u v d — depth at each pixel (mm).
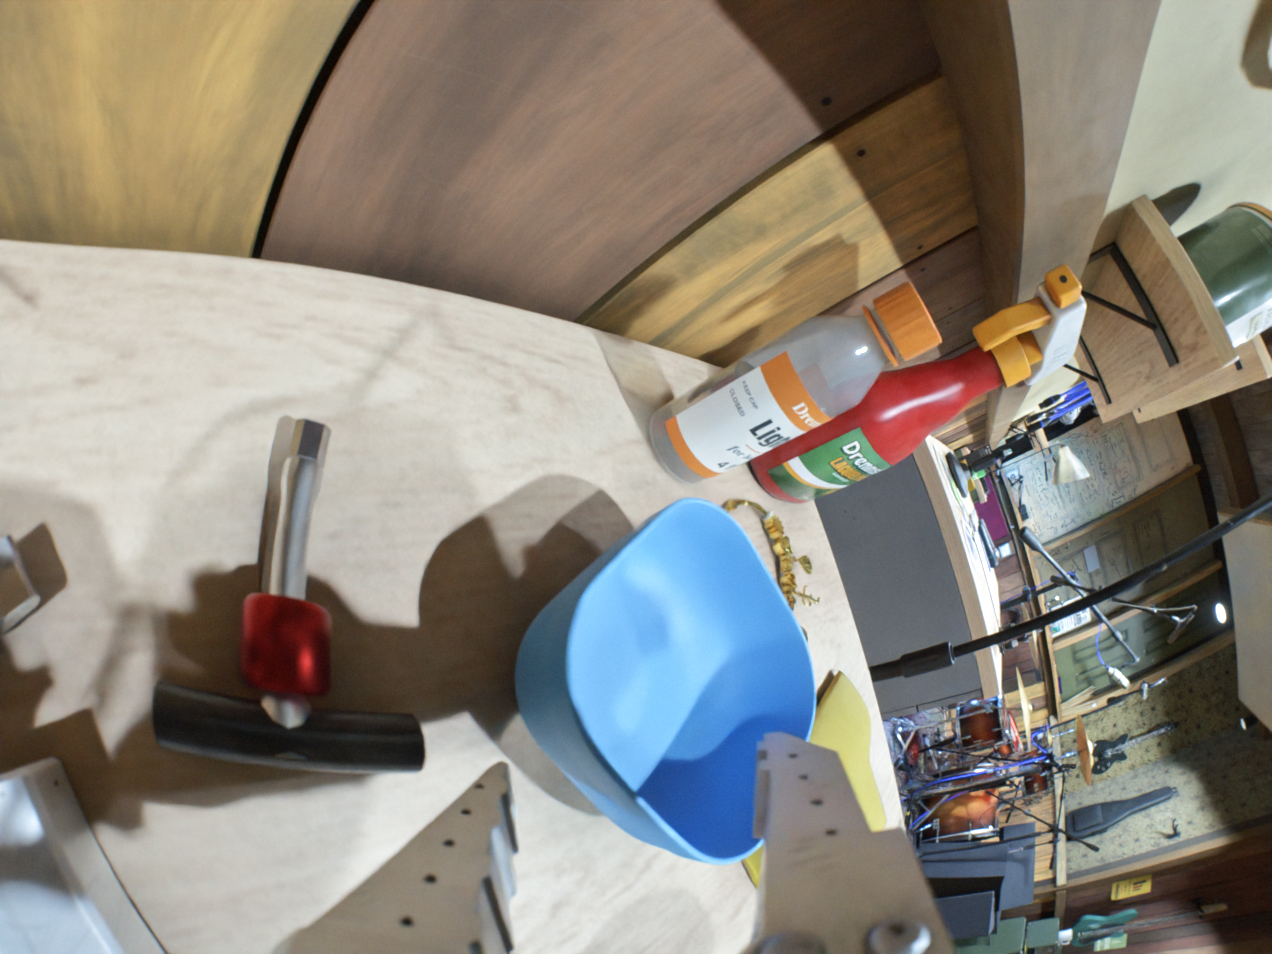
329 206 114
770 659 176
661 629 174
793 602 254
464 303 171
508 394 172
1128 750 2064
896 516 916
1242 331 163
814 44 104
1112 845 1405
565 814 119
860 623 960
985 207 191
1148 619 2398
